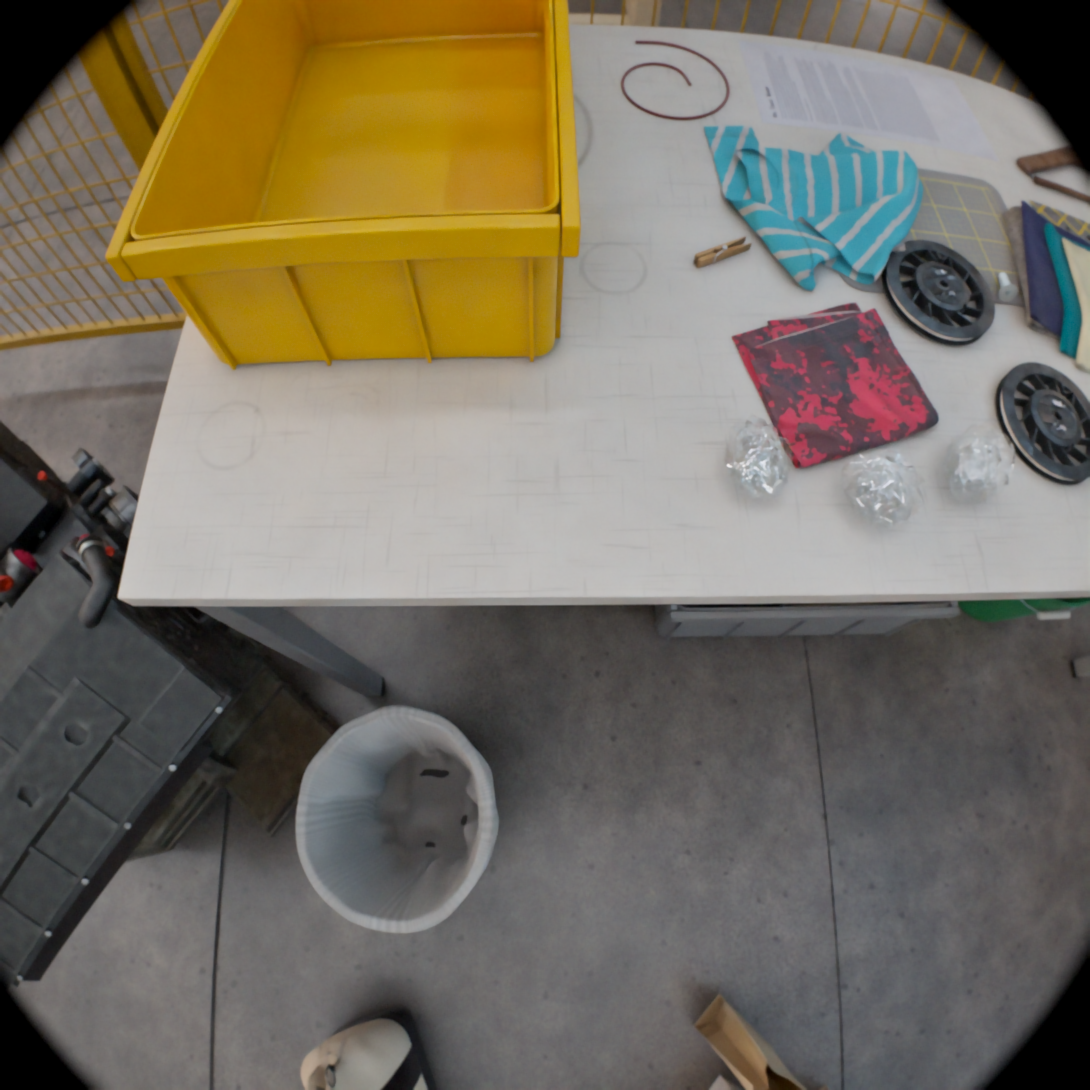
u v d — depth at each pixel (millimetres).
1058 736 1211
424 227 430
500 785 1198
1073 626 1294
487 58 758
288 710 1169
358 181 675
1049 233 630
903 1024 1034
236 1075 1012
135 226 442
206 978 1072
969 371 594
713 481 550
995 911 1096
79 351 1570
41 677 627
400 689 1261
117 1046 1015
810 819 1171
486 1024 1054
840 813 1173
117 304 1623
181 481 553
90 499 938
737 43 787
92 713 656
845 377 578
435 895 877
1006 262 646
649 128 714
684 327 608
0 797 605
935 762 1202
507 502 544
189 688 710
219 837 1162
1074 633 1288
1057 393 567
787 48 786
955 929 1090
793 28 2086
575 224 430
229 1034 1038
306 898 1126
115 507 839
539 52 762
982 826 1155
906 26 2165
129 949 1083
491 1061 1032
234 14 554
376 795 1134
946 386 587
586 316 612
